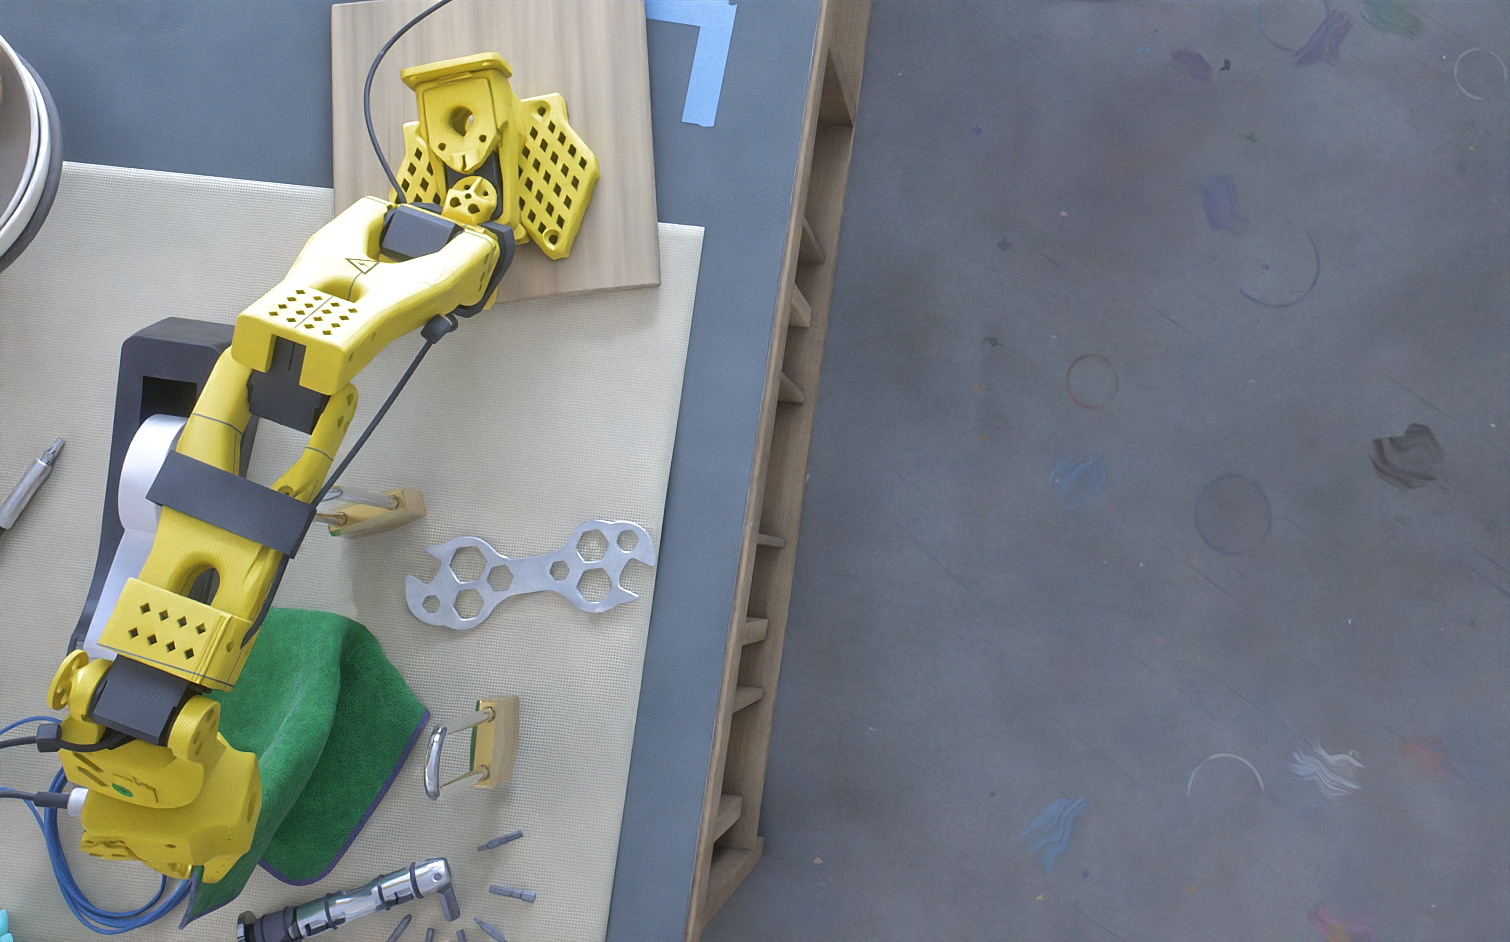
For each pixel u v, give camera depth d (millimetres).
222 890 955
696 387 1081
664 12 1137
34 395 1081
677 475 1069
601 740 1031
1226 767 1872
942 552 1926
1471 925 1834
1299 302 1988
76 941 1008
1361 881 1844
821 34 1139
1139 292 1991
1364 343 1976
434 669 1041
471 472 1068
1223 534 1928
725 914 1841
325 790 1024
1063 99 2045
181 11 1140
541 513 1062
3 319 1091
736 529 1061
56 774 1018
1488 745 1875
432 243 962
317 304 869
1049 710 1886
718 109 1122
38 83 1061
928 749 1878
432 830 1020
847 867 1851
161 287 1096
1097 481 1943
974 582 1918
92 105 1125
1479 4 2069
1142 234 2007
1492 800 1862
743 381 1082
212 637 814
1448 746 1875
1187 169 2024
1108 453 1950
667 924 1009
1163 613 1909
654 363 1083
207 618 818
